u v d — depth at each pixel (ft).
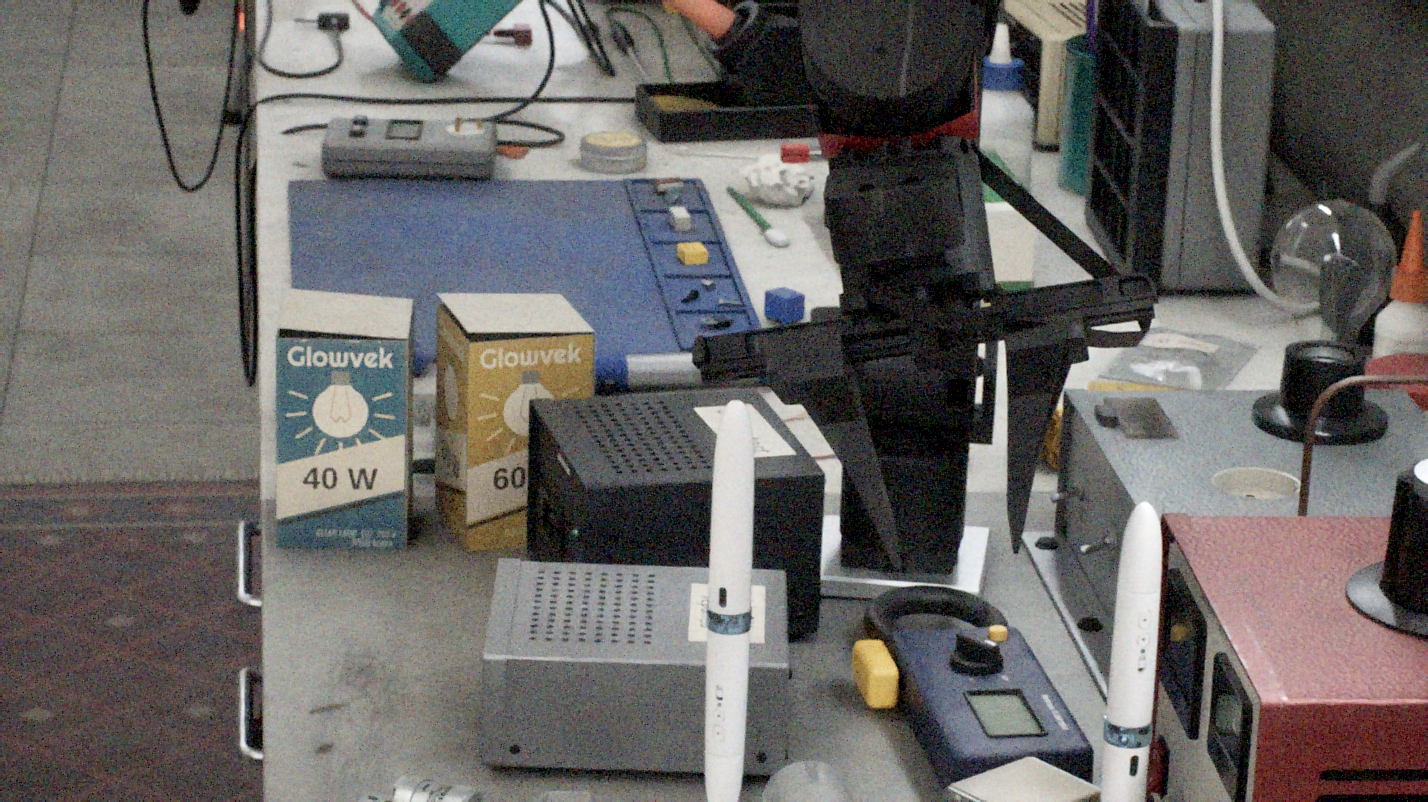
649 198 8.131
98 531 13.238
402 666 5.745
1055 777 5.204
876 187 4.405
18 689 11.943
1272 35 7.448
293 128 8.557
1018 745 5.318
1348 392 6.065
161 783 11.327
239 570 7.203
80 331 15.349
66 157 17.751
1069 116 8.271
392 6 9.150
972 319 4.607
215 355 15.119
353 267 7.600
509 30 9.432
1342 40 8.189
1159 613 5.193
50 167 17.584
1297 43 8.542
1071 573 6.163
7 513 13.373
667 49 9.412
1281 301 7.472
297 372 6.086
